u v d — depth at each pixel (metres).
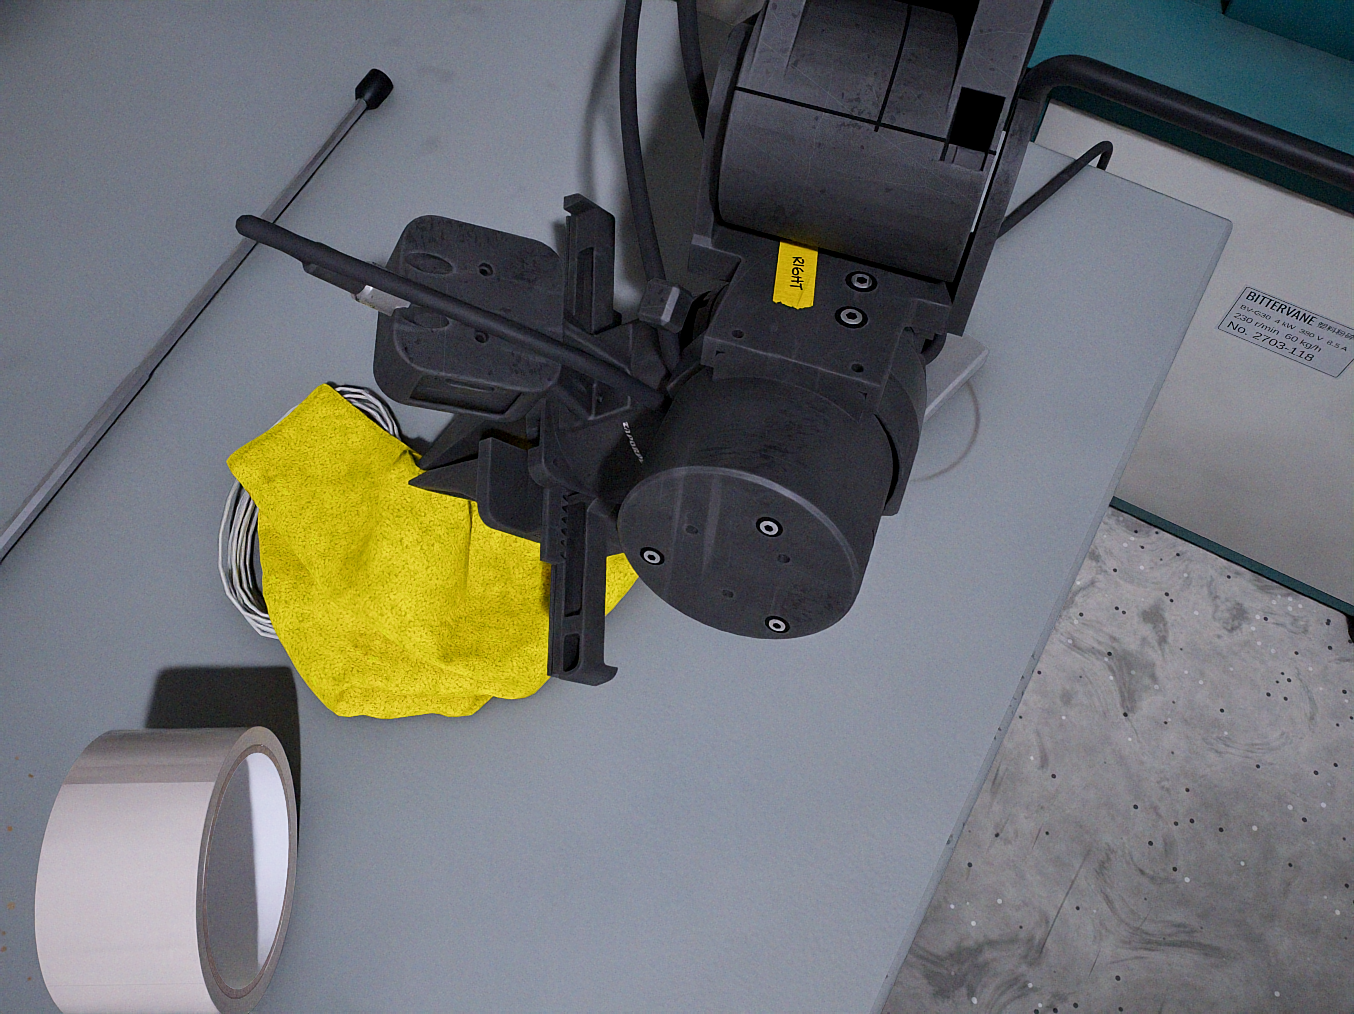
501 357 0.315
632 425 0.356
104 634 0.483
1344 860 1.211
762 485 0.266
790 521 0.271
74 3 0.645
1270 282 0.966
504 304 0.320
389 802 0.452
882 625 0.482
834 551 0.274
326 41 0.631
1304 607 1.333
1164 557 1.362
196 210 0.581
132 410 0.530
